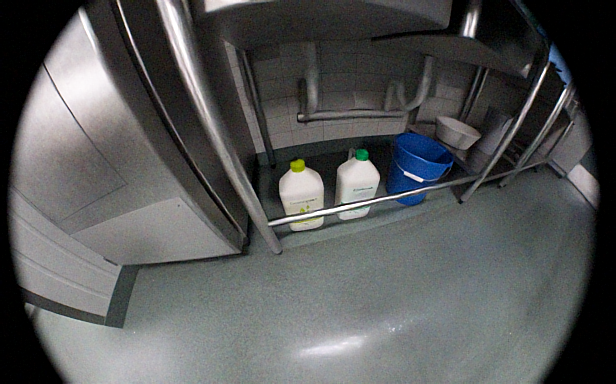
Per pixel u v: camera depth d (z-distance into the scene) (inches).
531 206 18.68
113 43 2.23
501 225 18.36
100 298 11.20
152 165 6.67
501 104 27.81
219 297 17.99
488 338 8.76
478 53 6.63
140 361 10.20
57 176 3.75
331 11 5.89
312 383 10.82
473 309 11.93
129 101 4.12
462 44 6.38
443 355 9.83
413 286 16.32
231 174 10.01
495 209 21.02
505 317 9.23
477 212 21.57
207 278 19.91
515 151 23.90
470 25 3.99
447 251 18.28
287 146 35.56
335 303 16.73
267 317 16.21
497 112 16.34
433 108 31.09
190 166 10.16
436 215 22.90
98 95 2.93
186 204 9.48
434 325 12.47
